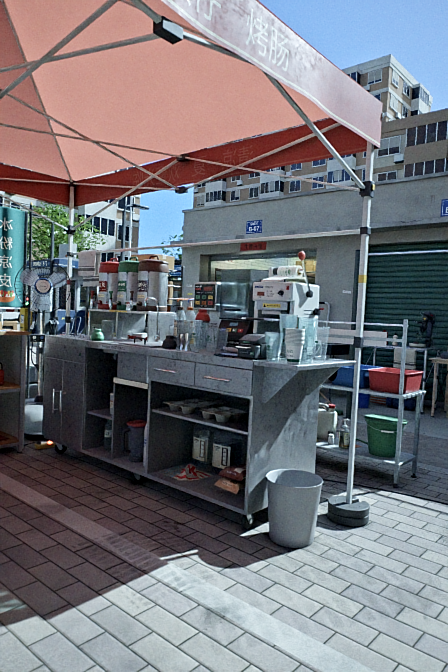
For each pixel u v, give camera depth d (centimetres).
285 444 266.5
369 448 355.6
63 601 186.1
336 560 228.2
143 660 156.7
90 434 341.2
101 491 300.3
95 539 237.3
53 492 294.9
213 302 303.1
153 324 349.3
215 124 317.4
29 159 412.6
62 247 1786.6
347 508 267.2
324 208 761.5
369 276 732.9
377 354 725.0
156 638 167.6
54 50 200.6
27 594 189.5
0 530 242.0
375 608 191.4
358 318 270.5
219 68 273.5
